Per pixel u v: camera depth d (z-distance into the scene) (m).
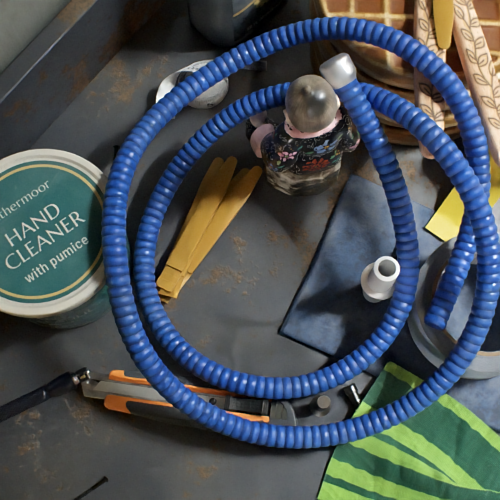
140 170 0.688
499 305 0.649
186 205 0.679
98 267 0.566
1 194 0.582
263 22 0.717
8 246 0.571
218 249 0.668
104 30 0.674
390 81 0.597
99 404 0.632
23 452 0.621
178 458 0.619
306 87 0.527
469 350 0.567
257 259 0.665
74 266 0.566
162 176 0.651
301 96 0.533
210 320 0.651
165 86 0.696
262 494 0.611
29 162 0.589
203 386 0.620
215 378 0.606
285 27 0.601
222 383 0.605
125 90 0.710
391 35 0.565
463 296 0.651
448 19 0.582
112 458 0.620
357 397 0.623
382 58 0.593
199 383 0.621
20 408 0.618
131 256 0.659
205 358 0.614
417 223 0.669
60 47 0.632
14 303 0.559
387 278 0.579
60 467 0.618
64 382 0.620
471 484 0.610
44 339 0.647
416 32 0.588
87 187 0.583
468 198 0.539
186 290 0.658
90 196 0.581
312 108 0.534
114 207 0.558
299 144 0.585
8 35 0.600
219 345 0.645
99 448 0.622
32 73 0.622
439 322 0.581
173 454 0.620
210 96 0.690
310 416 0.628
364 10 0.606
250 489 0.612
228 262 0.664
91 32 0.658
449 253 0.612
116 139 0.697
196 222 0.660
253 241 0.669
